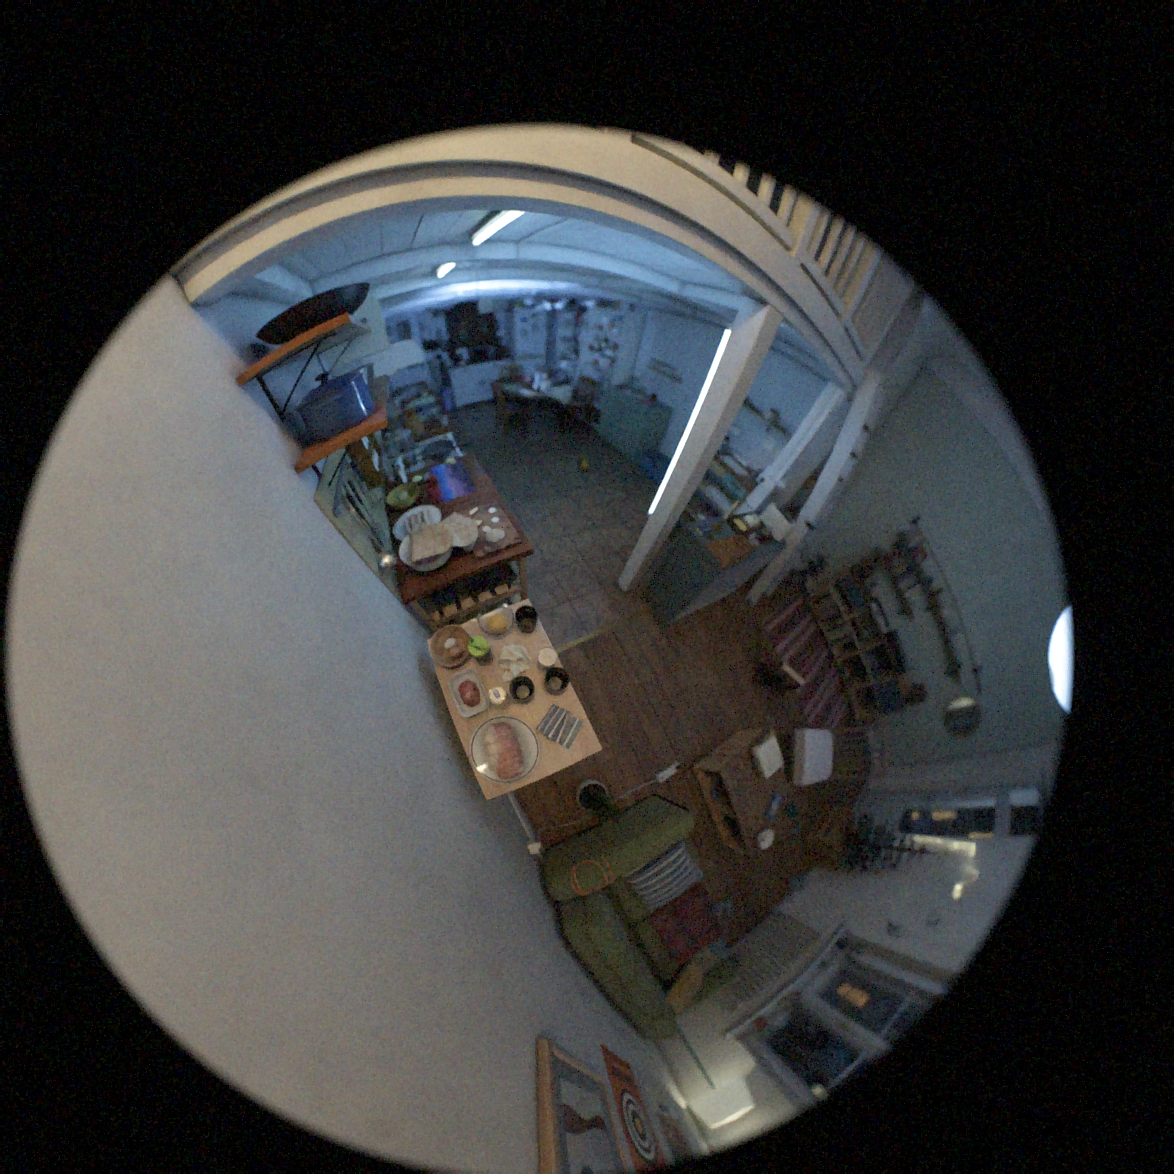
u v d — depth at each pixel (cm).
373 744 43.7
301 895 11.9
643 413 203.7
